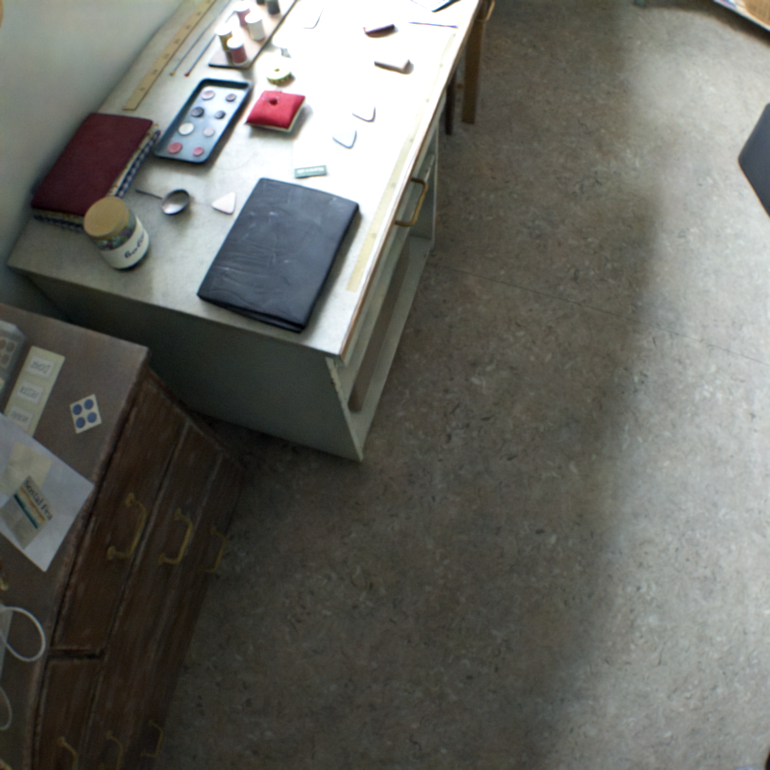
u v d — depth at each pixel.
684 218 1.867
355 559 1.578
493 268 1.825
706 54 2.143
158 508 1.095
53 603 0.790
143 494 1.023
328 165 1.047
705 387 1.684
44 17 0.834
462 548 1.577
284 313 0.940
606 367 1.715
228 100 1.103
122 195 1.039
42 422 0.876
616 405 1.679
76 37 0.961
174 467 1.121
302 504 1.628
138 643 1.125
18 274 1.073
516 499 1.611
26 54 0.846
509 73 2.085
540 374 1.716
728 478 1.597
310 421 1.411
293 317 0.937
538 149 1.964
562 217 1.876
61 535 0.820
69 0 0.875
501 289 1.803
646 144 1.967
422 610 1.530
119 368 0.899
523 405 1.690
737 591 1.493
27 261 1.019
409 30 1.158
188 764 1.405
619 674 1.448
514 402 1.694
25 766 0.693
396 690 1.467
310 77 1.121
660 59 2.119
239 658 1.503
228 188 1.041
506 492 1.618
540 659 1.475
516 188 1.915
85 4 0.929
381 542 1.590
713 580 1.509
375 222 1.004
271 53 1.151
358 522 1.608
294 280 0.955
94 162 1.017
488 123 2.005
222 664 1.499
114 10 1.028
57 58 0.939
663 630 1.477
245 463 1.556
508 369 1.724
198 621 1.537
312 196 1.005
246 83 1.104
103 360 0.904
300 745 1.424
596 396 1.690
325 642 1.512
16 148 0.942
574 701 1.433
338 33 1.163
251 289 0.952
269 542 1.599
